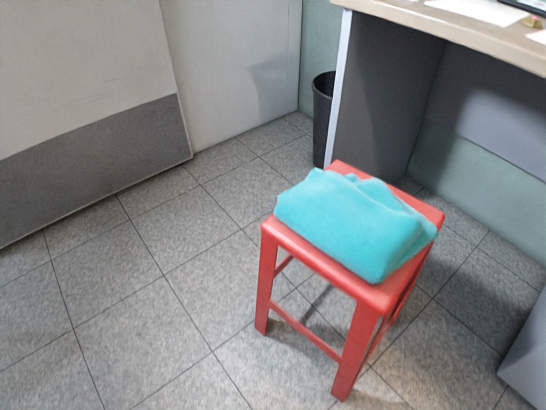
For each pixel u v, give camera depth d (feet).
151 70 3.365
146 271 3.229
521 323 2.828
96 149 3.434
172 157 4.195
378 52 2.391
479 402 2.348
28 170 3.030
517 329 2.787
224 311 2.940
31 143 2.921
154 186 4.154
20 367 2.438
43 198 3.299
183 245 3.477
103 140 3.434
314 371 2.569
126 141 3.631
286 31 4.512
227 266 3.293
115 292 3.042
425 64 3.003
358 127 2.825
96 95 3.119
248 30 4.101
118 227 3.641
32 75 2.608
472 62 2.921
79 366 2.509
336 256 1.559
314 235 1.640
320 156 4.249
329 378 2.528
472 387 2.438
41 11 2.373
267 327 2.838
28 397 2.264
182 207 3.889
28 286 3.030
